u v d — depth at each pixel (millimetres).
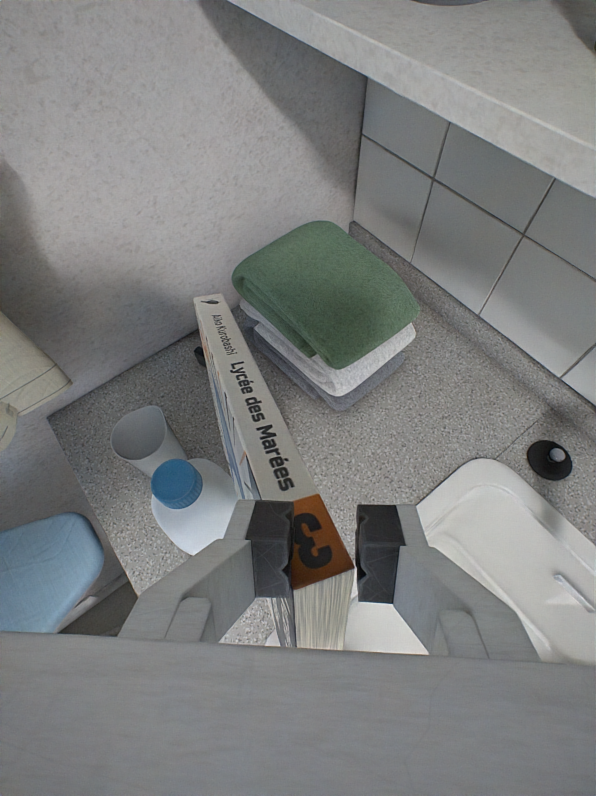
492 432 570
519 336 570
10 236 405
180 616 66
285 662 52
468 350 639
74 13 322
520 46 213
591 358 498
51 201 405
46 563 520
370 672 50
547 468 535
